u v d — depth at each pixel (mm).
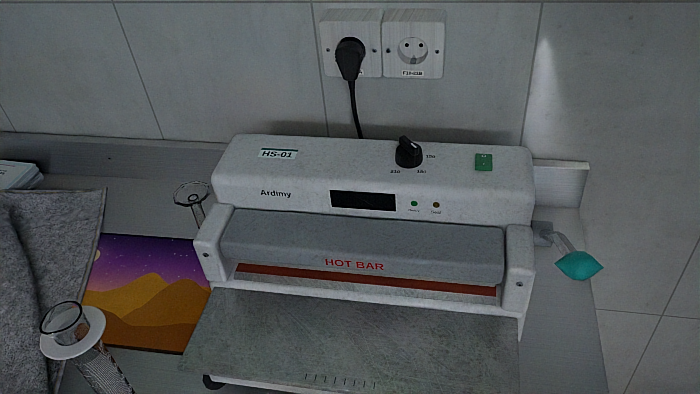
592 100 773
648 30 695
